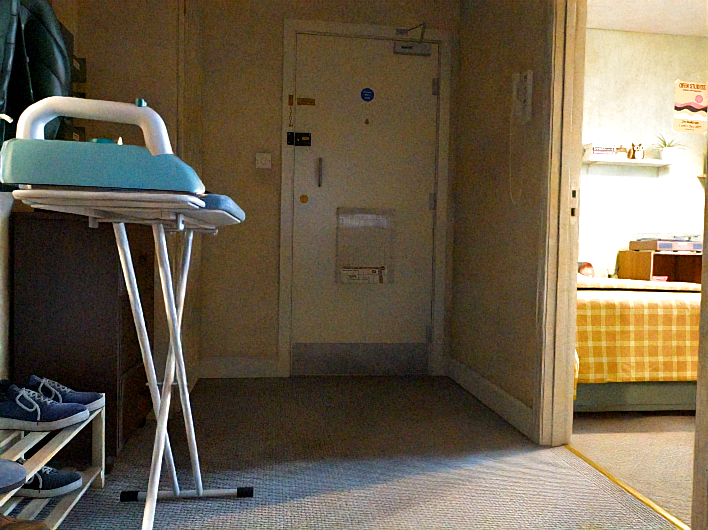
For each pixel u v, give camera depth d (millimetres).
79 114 883
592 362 2595
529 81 2481
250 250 3387
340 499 1800
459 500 1812
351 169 3454
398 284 3518
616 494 1883
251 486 1881
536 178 2432
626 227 4831
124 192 865
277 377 3418
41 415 1583
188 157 2754
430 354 3562
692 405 2724
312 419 2615
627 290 3001
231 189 3360
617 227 4820
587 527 1654
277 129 3383
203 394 3001
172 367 1421
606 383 2661
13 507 1563
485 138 3037
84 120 2485
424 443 2330
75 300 1891
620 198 4814
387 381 3380
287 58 3360
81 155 855
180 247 2618
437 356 3545
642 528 1656
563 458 2197
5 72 1474
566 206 2302
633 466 2132
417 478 1977
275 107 3377
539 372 2350
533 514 1728
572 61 2284
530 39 2515
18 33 1529
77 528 1583
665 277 4542
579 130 2312
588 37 4726
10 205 1874
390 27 3434
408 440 2361
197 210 998
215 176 3345
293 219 3418
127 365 2053
